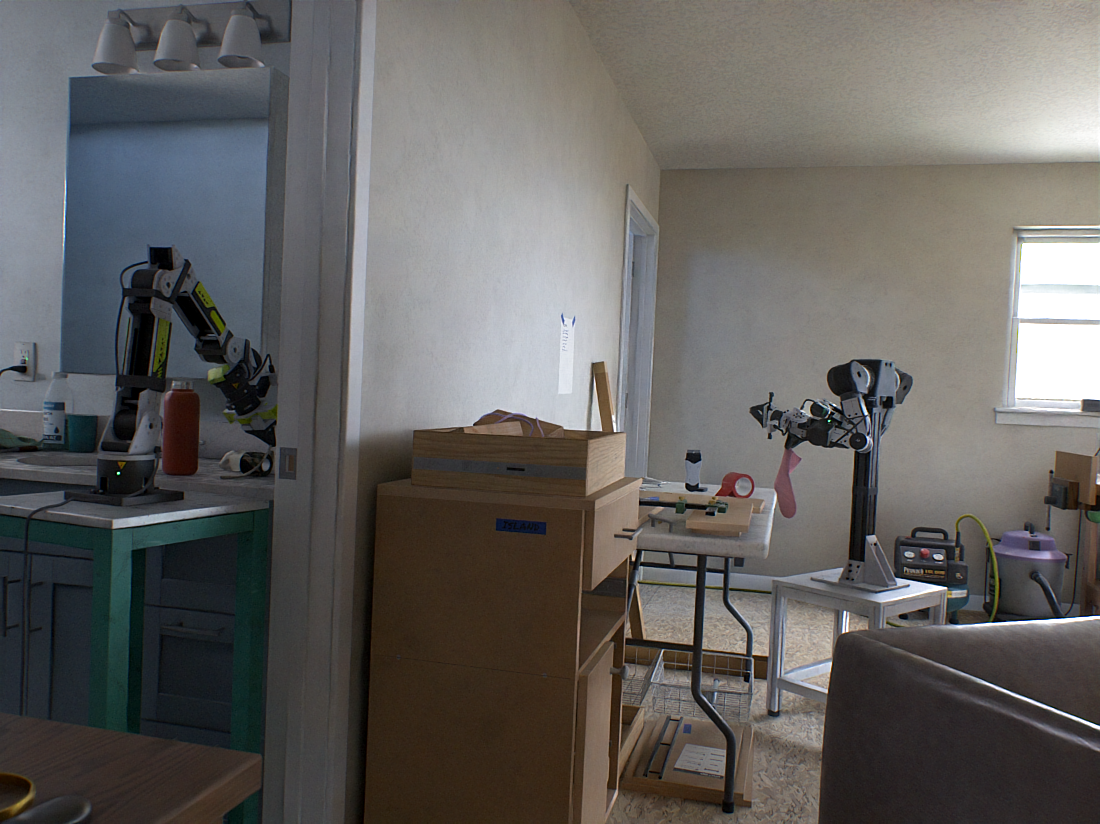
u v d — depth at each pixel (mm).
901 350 5130
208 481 1917
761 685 3522
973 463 5046
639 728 2912
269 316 2334
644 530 2336
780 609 3149
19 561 2027
